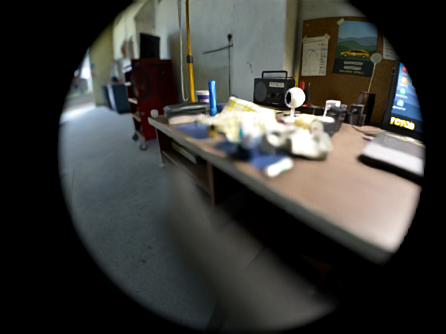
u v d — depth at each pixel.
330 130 0.406
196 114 0.584
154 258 0.825
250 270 0.064
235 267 0.065
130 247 0.869
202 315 0.589
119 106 4.355
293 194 0.220
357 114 0.547
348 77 0.774
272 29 0.873
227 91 1.500
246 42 1.031
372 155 0.287
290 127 0.342
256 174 0.265
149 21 3.270
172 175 0.166
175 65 2.108
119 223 1.023
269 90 0.888
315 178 0.255
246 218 0.603
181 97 2.229
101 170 1.641
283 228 0.543
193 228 0.086
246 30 1.000
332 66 0.813
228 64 1.389
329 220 0.182
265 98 0.925
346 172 0.271
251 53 1.031
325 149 0.297
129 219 1.064
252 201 0.336
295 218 0.582
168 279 0.728
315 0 0.754
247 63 1.080
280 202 0.233
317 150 0.304
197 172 0.543
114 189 1.358
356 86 0.760
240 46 1.077
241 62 1.115
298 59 0.947
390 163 0.265
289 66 0.942
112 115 4.386
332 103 0.599
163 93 2.073
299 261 0.432
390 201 0.199
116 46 5.251
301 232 0.525
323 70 0.852
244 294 0.055
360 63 0.711
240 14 0.991
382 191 0.220
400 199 0.200
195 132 0.460
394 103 0.409
